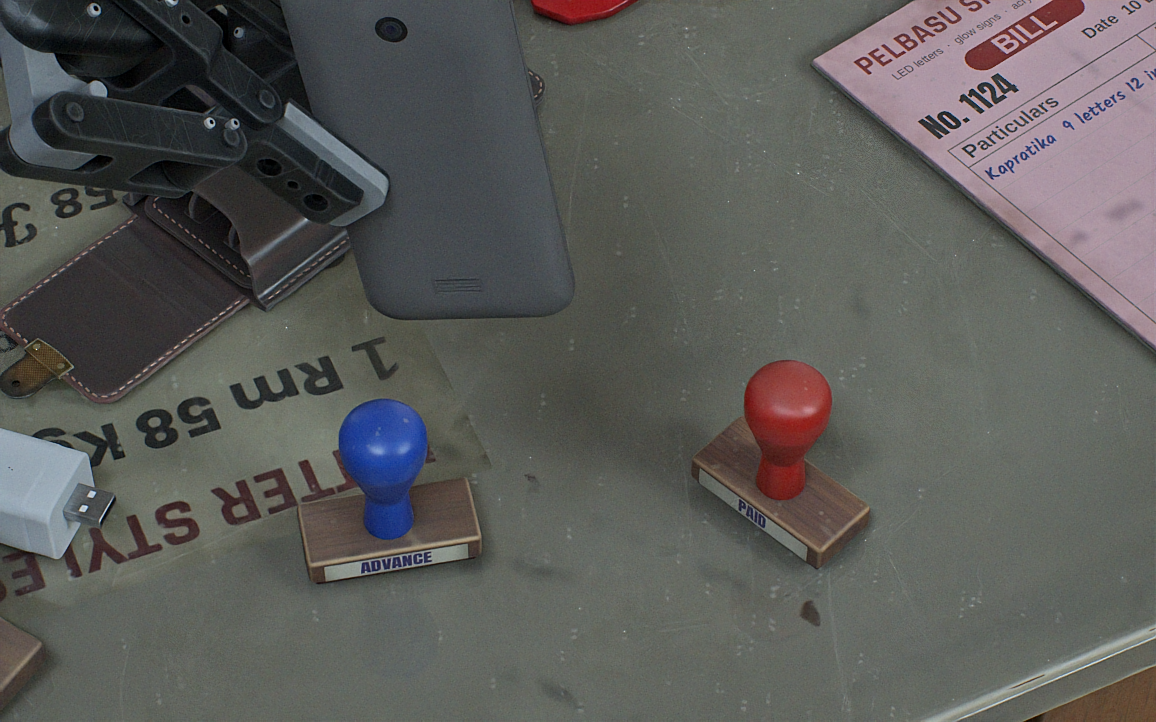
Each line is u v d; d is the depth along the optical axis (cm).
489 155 78.3
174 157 74.2
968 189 108.4
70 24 73.1
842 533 97.6
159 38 74.9
